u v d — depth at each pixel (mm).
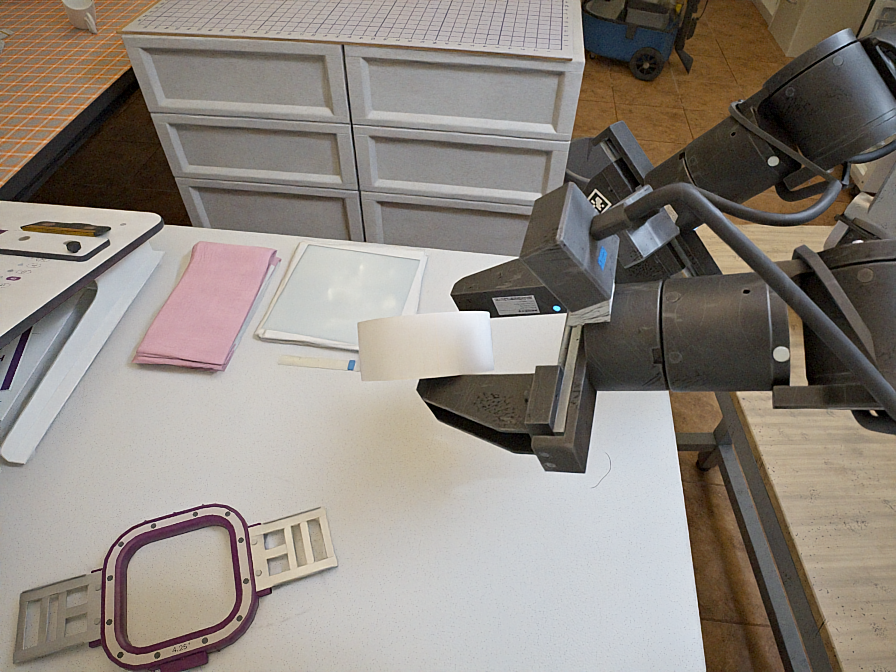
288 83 1251
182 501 621
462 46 1132
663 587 565
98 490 627
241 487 633
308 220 1538
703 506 1400
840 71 325
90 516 607
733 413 701
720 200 331
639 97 2811
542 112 1224
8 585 556
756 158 369
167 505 618
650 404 712
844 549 561
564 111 1200
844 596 531
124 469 645
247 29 1189
